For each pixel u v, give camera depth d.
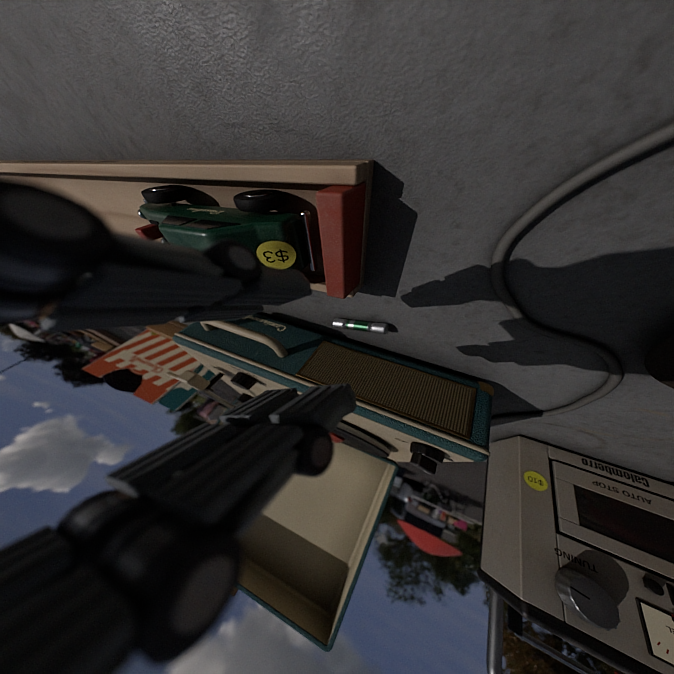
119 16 0.099
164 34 0.098
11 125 0.184
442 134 0.090
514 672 17.413
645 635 0.174
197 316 0.085
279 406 0.092
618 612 0.176
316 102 0.097
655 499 0.231
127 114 0.136
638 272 0.103
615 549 0.208
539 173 0.089
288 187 0.127
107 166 0.152
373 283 0.173
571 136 0.078
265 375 0.219
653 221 0.087
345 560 0.339
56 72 0.132
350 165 0.096
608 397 0.175
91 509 0.051
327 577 0.330
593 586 0.186
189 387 0.494
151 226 0.144
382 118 0.093
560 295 0.125
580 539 0.215
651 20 0.058
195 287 0.051
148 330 0.508
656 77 0.064
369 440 0.232
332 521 0.366
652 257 0.096
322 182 0.105
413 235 0.129
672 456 0.205
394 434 0.200
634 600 0.187
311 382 0.211
